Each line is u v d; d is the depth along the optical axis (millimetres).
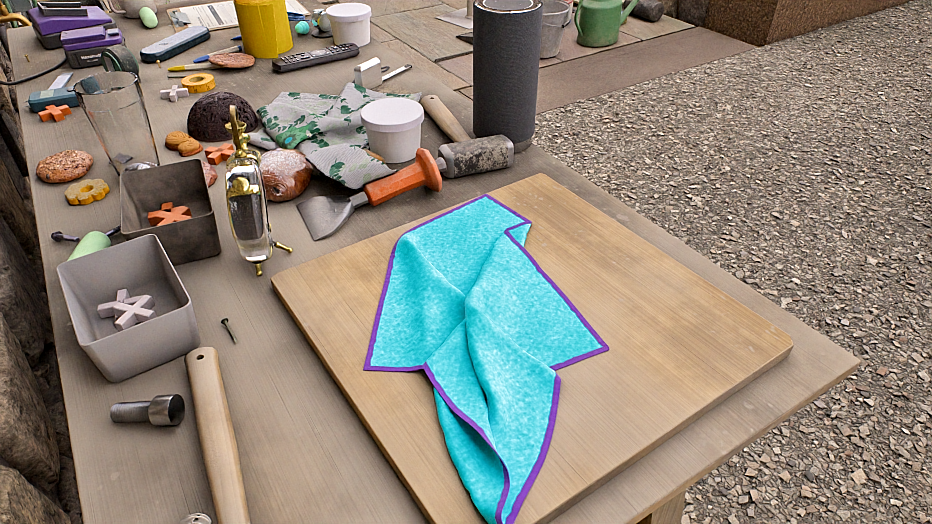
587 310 720
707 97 3099
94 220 903
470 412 589
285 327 729
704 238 2194
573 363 657
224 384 662
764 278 2021
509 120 1001
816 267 2057
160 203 912
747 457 1502
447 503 534
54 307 759
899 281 1996
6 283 1001
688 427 615
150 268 776
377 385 636
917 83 3198
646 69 3388
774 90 3145
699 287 750
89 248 796
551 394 622
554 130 2844
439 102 1142
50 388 1061
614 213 906
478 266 783
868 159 2615
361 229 880
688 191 2433
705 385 633
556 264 787
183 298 701
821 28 3879
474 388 616
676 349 672
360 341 685
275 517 545
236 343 709
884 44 3653
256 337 716
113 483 572
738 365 653
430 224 855
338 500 557
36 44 1478
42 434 857
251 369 678
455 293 728
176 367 682
